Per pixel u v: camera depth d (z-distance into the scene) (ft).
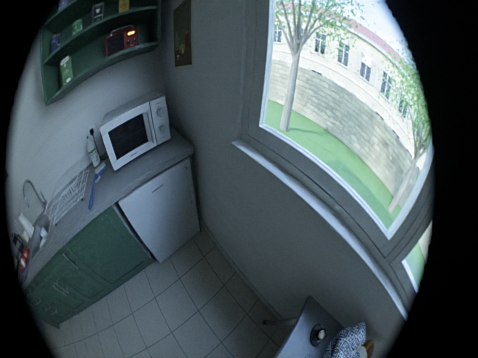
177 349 2.086
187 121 2.832
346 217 0.849
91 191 1.600
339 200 0.899
